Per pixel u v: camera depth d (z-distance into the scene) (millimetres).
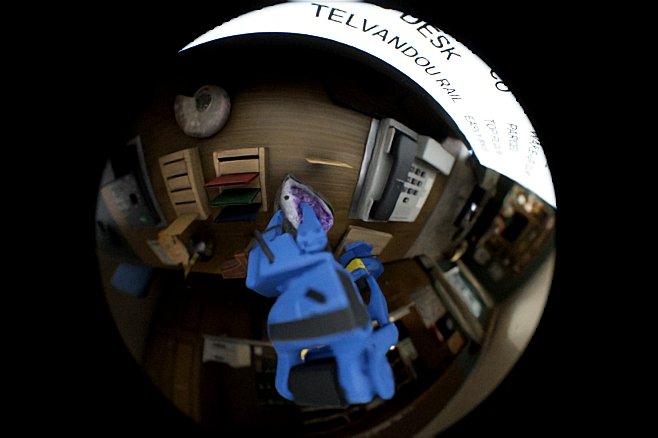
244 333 857
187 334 580
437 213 371
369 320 56
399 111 149
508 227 1345
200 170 138
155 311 499
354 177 229
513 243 1171
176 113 52
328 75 102
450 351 748
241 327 895
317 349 65
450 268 2672
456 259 2741
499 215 825
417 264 2046
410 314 1390
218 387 439
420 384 589
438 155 156
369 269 297
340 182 230
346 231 311
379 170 196
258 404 457
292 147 171
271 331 55
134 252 142
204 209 166
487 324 953
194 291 975
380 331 84
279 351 54
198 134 93
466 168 258
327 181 224
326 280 57
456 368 654
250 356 894
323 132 166
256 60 61
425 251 555
